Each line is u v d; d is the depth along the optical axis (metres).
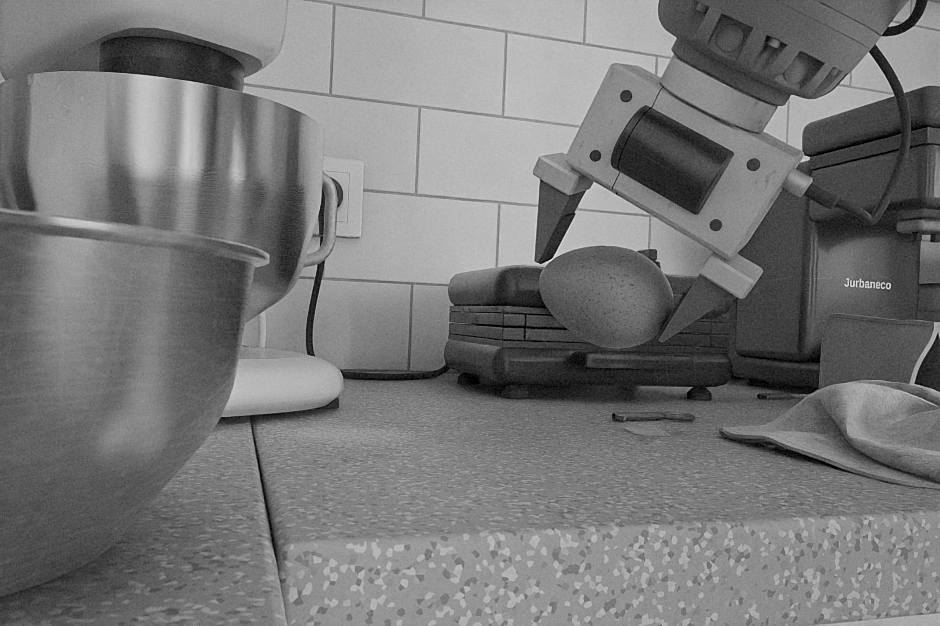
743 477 0.347
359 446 0.386
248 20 0.478
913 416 0.417
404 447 0.388
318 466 0.333
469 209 0.883
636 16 0.946
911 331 0.558
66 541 0.172
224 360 0.195
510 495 0.293
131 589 0.182
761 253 0.870
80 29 0.477
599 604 0.251
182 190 0.423
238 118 0.438
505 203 0.898
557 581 0.246
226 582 0.189
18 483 0.148
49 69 0.542
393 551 0.230
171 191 0.421
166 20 0.449
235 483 0.294
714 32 0.342
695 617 0.262
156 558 0.204
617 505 0.284
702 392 0.697
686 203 0.377
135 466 0.172
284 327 0.822
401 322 0.860
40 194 0.421
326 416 0.490
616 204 0.940
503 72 0.896
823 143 0.786
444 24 0.872
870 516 0.286
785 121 1.014
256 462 0.342
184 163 0.421
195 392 0.182
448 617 0.235
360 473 0.322
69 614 0.166
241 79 0.513
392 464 0.344
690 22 0.349
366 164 0.847
